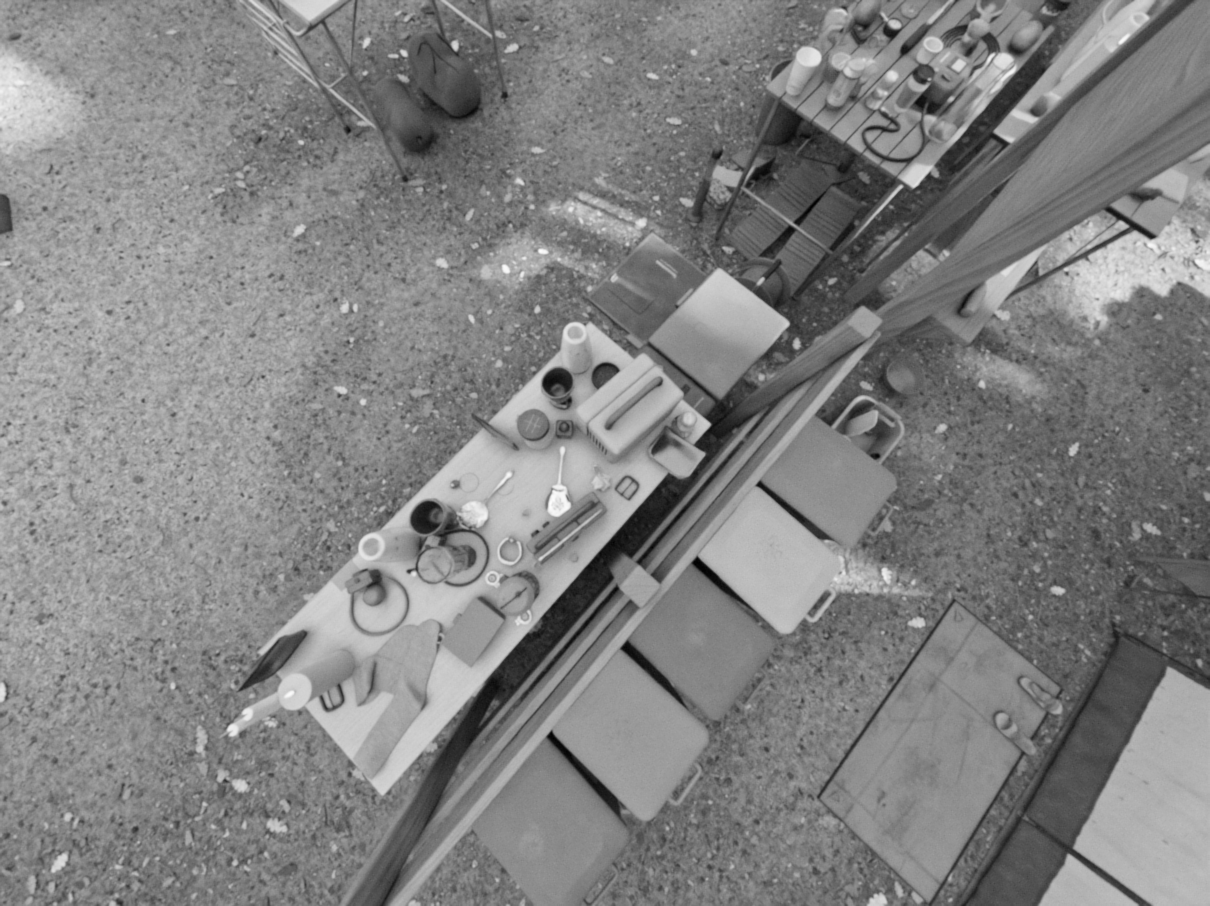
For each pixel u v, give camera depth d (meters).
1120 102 0.721
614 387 0.927
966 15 1.392
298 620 0.977
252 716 0.745
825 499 1.145
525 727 0.789
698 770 1.024
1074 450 1.785
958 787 1.518
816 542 1.127
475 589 0.993
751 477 0.800
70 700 1.566
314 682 0.819
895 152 1.262
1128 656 1.562
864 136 1.264
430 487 1.043
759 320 1.462
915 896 1.449
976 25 1.266
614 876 0.978
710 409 1.398
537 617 0.980
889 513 1.156
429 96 2.106
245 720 0.759
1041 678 1.596
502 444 1.067
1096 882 1.284
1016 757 1.539
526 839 0.975
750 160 1.582
